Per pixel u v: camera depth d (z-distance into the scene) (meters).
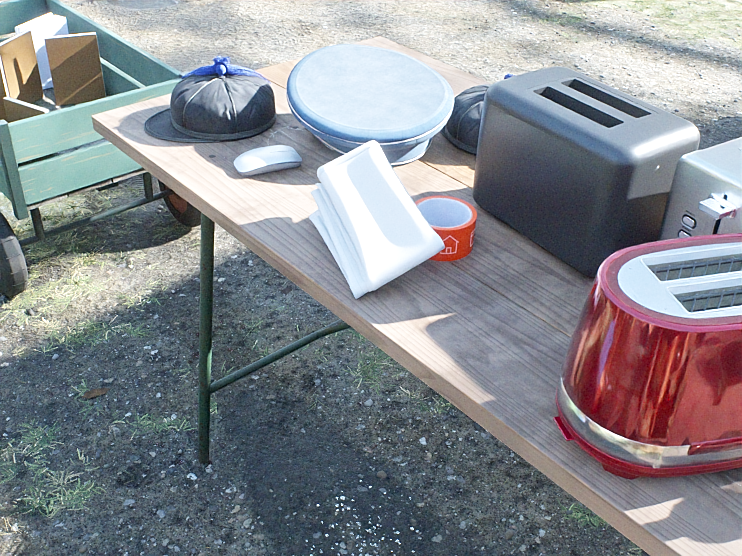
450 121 1.468
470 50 4.029
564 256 1.154
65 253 2.532
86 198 2.801
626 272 0.828
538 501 1.804
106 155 2.215
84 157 2.176
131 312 2.305
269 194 1.318
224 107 1.440
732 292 0.833
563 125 1.101
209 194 1.313
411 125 1.357
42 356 2.147
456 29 4.271
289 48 3.991
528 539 1.723
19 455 1.874
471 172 1.394
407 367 1.028
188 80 1.497
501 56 3.974
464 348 1.023
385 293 1.111
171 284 2.416
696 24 4.429
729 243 0.876
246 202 1.296
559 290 1.127
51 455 1.876
